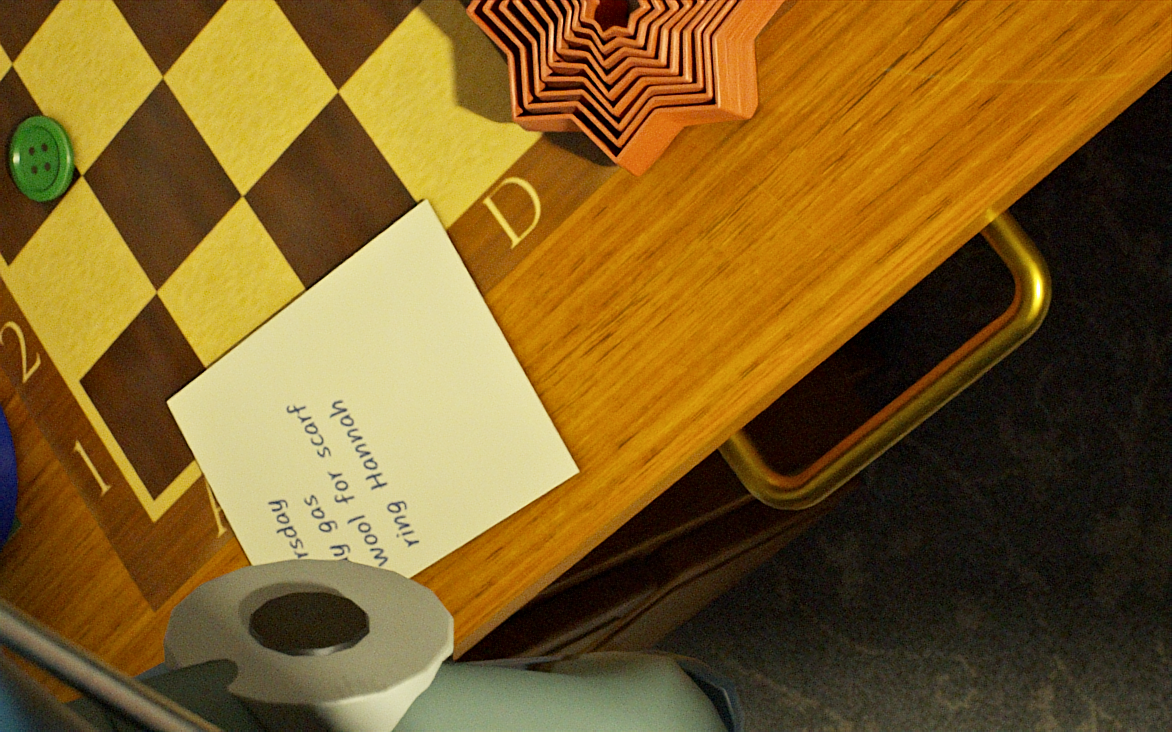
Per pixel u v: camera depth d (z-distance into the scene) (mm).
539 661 165
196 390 546
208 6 527
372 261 508
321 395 523
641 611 987
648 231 468
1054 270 1172
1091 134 430
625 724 156
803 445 1084
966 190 427
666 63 438
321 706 153
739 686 1325
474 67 486
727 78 433
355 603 167
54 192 561
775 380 461
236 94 526
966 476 1220
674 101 438
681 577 960
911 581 1250
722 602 1322
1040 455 1194
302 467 530
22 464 590
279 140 520
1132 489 1166
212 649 159
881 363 1229
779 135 448
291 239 523
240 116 526
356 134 507
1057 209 1166
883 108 434
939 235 433
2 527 590
